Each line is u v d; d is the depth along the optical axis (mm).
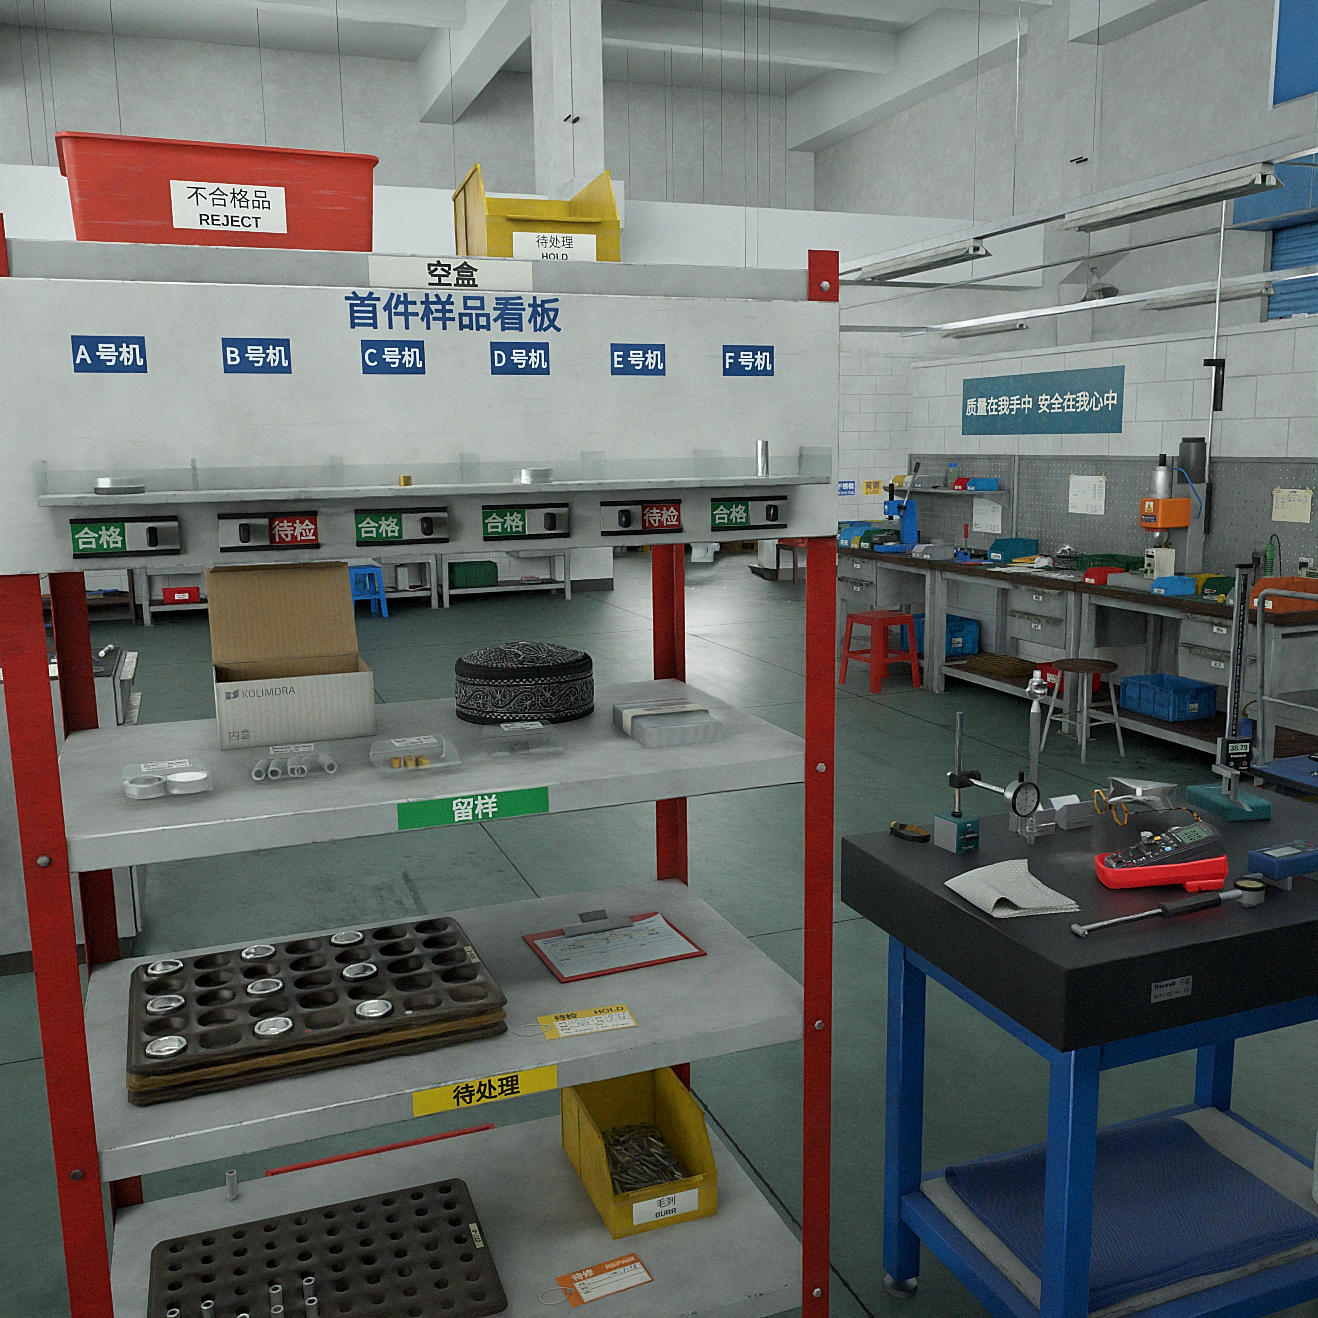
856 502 13795
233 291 1130
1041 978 1669
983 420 7880
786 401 1345
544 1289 1541
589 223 1372
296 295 1150
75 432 1101
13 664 1118
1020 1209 2122
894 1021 2175
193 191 1246
